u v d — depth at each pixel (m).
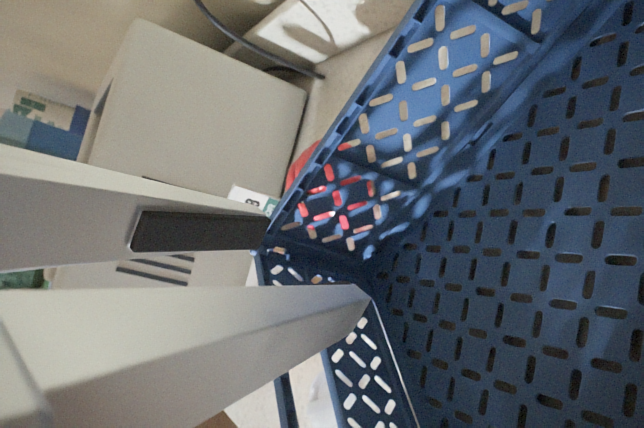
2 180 0.066
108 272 0.585
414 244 0.427
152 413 0.051
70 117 1.395
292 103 0.678
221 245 0.101
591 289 0.286
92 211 0.079
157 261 0.610
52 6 0.854
